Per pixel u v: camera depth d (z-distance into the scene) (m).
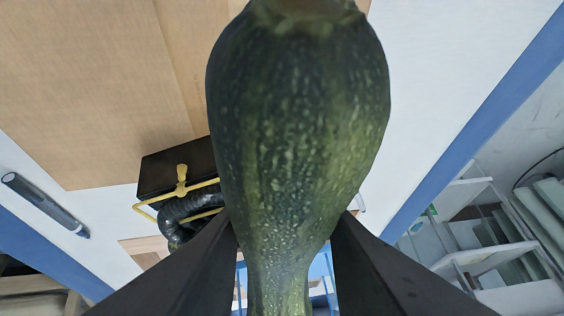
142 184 0.280
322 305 1.114
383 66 0.051
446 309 0.051
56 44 0.203
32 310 1.077
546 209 1.573
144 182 0.281
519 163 1.855
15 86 0.221
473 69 0.293
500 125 0.396
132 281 0.061
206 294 0.069
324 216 0.070
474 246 2.074
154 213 0.398
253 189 0.060
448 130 0.366
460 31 0.256
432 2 0.230
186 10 0.200
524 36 0.272
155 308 0.053
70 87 0.229
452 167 0.461
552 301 1.138
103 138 0.275
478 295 1.130
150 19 0.200
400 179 0.443
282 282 0.103
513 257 1.383
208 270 0.070
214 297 0.075
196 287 0.062
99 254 0.463
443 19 0.244
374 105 0.051
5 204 0.331
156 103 0.255
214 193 0.261
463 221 2.191
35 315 1.100
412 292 0.056
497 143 1.625
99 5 0.189
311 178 0.054
